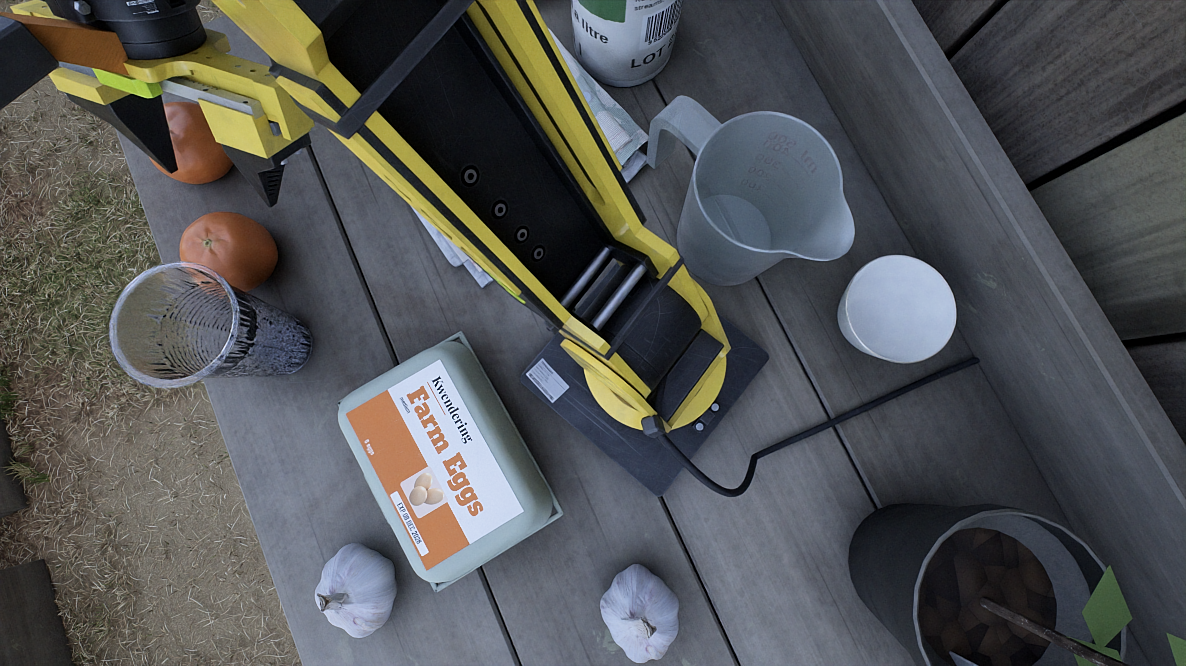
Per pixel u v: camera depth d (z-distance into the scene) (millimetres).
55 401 1307
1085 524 395
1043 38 351
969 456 419
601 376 300
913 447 420
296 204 451
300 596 404
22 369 1319
